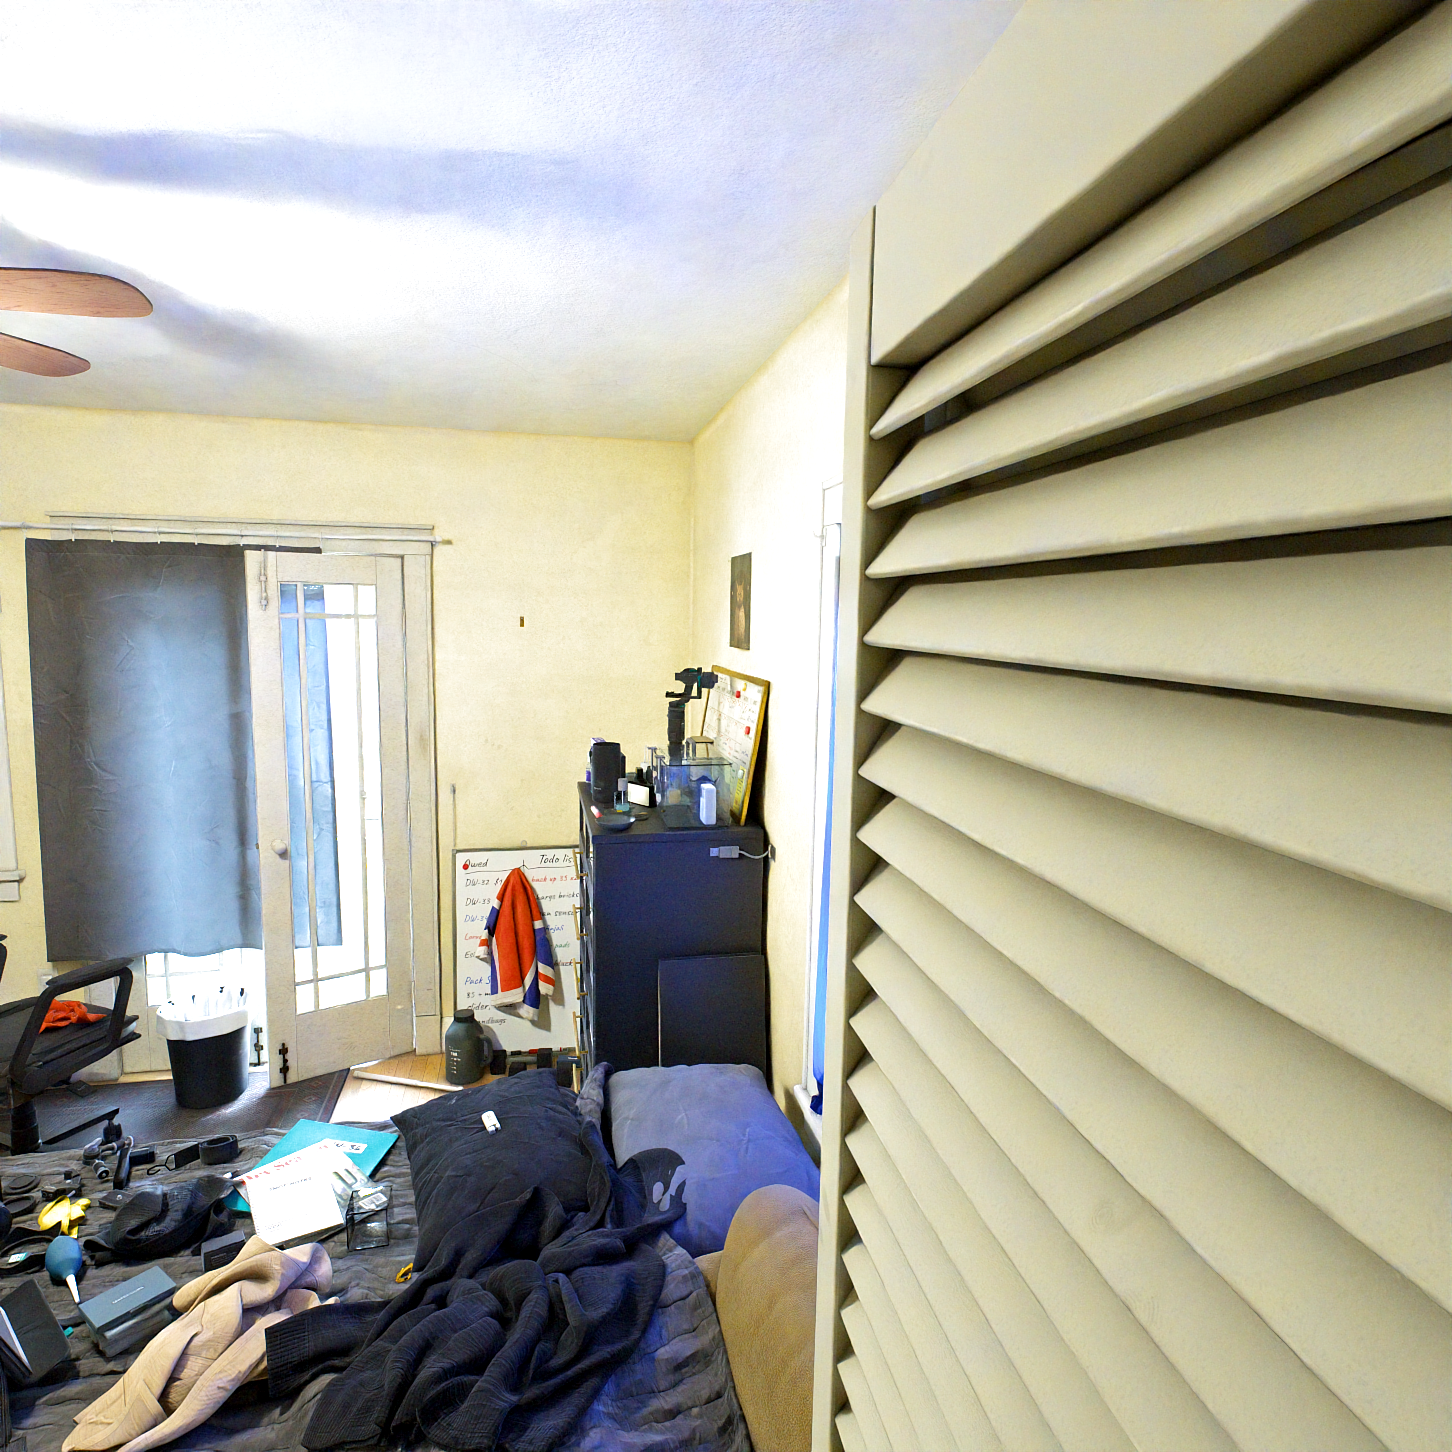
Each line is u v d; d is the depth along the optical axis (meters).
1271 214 0.169
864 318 0.388
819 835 2.085
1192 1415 0.200
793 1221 1.489
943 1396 0.319
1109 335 0.303
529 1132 1.867
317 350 2.468
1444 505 0.134
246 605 3.372
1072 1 0.229
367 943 3.626
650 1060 2.589
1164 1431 0.203
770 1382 1.286
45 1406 1.400
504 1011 3.769
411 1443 1.231
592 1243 1.571
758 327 2.204
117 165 1.445
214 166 1.443
